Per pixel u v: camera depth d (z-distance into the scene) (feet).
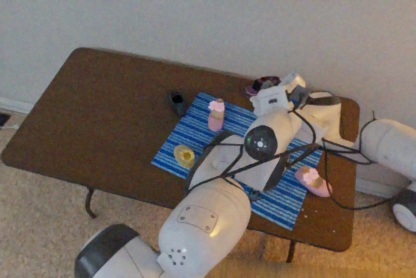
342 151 3.110
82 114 4.389
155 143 4.141
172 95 4.228
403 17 3.587
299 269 3.751
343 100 4.463
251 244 5.898
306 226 3.570
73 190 6.474
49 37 5.347
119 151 4.086
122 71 4.786
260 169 2.394
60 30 5.150
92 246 1.545
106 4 4.508
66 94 4.572
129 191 3.806
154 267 1.561
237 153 2.522
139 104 4.467
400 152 2.572
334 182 3.836
